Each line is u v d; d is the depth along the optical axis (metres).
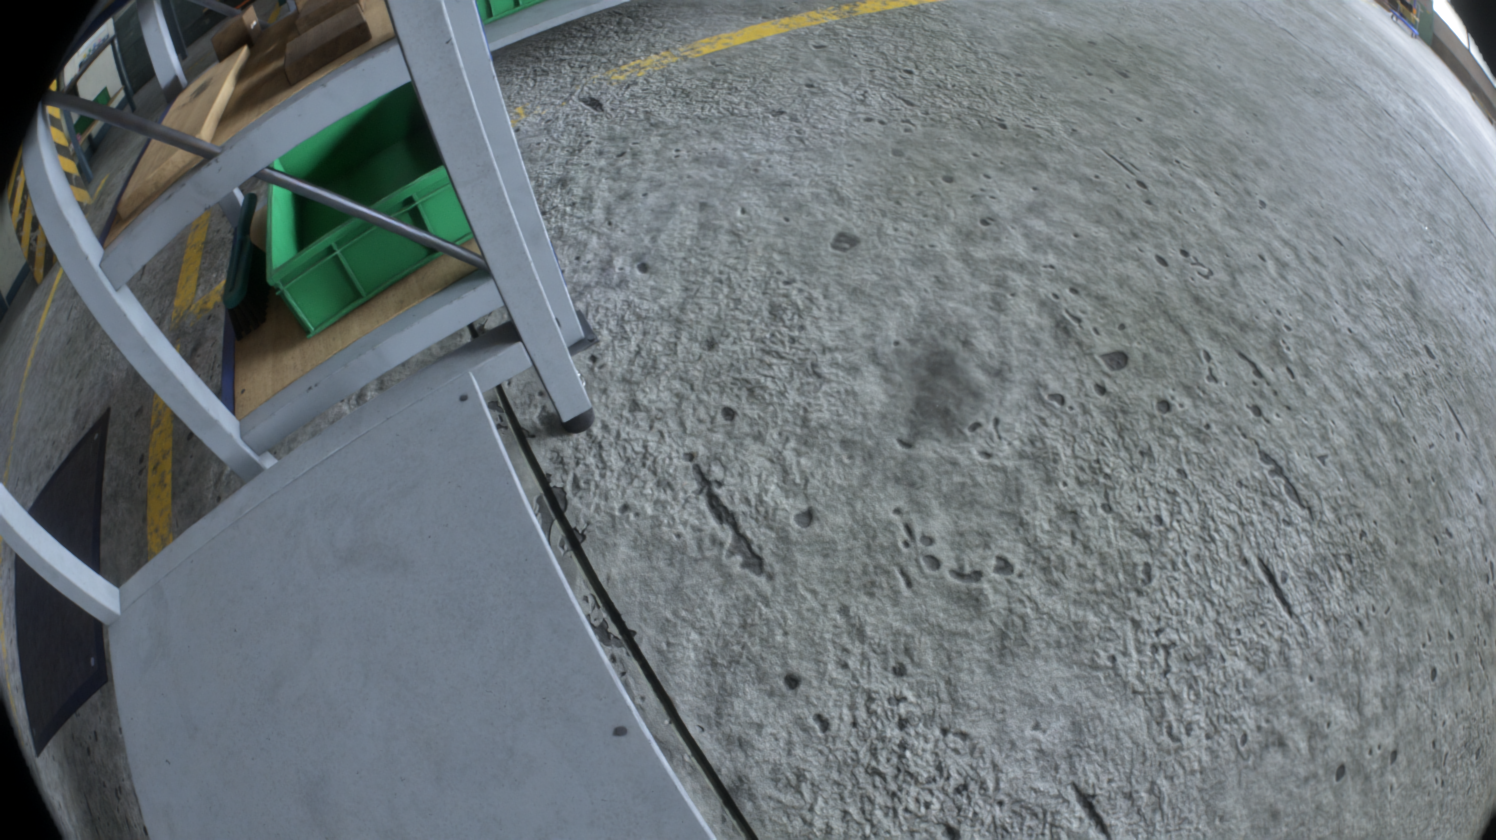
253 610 0.493
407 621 0.493
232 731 0.428
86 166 1.826
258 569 0.516
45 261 1.378
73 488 0.784
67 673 0.572
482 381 0.647
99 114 0.253
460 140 0.444
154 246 0.400
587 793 0.425
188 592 0.500
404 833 0.399
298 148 0.793
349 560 0.522
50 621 0.619
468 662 0.476
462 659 0.477
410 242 0.705
